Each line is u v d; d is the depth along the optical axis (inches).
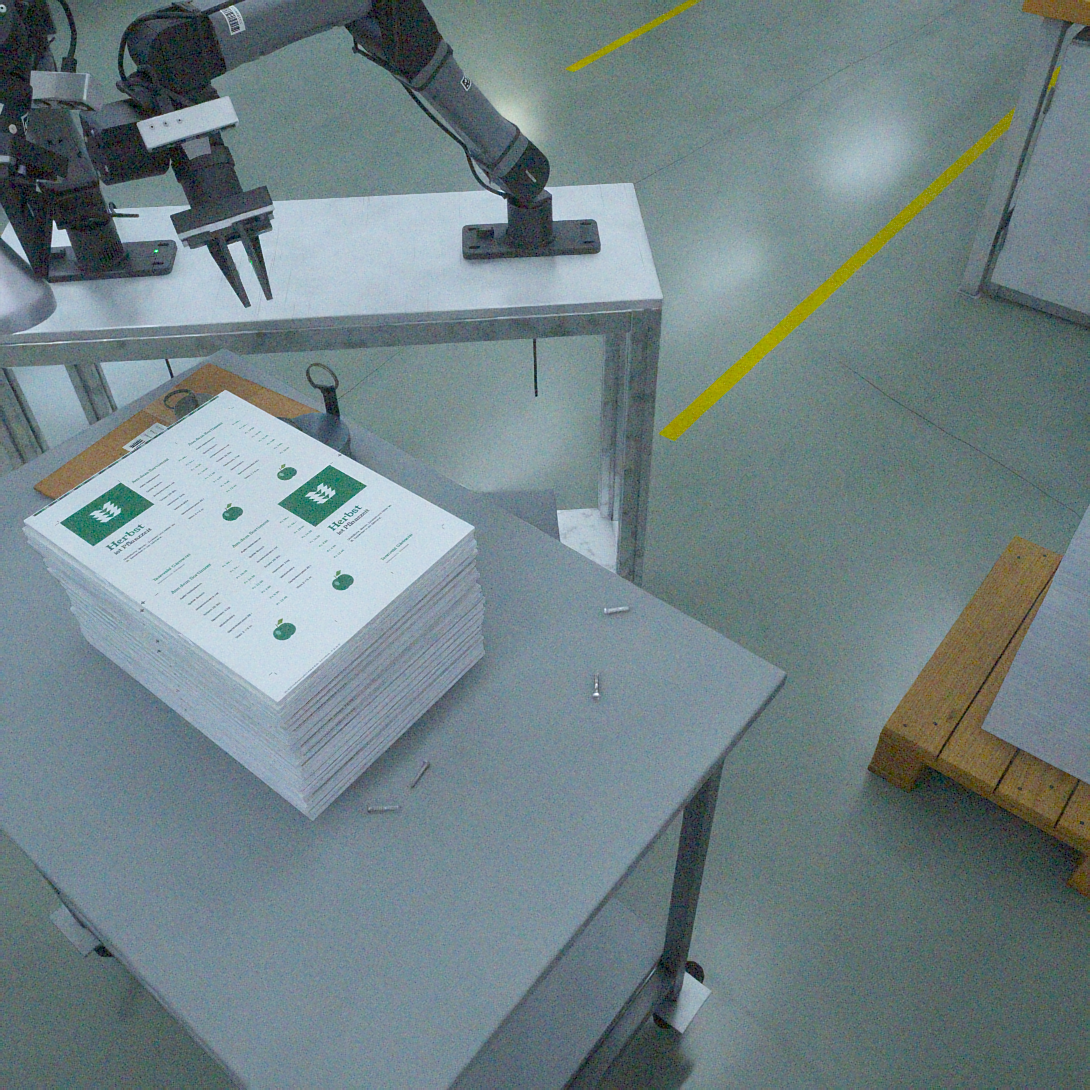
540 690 36.55
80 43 159.63
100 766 34.81
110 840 32.96
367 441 45.84
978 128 135.10
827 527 86.84
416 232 58.97
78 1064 59.24
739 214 121.73
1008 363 101.46
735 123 137.61
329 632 30.48
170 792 34.08
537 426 96.42
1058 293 103.83
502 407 98.41
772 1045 59.16
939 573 83.13
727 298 110.04
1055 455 92.33
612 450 75.53
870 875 65.94
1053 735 63.66
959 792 69.82
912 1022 59.89
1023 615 73.38
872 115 138.31
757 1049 59.03
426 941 30.54
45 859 32.57
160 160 41.69
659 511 88.51
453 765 34.55
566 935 30.58
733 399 98.56
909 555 84.51
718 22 160.89
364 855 32.43
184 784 34.27
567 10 165.44
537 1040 50.51
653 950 53.37
